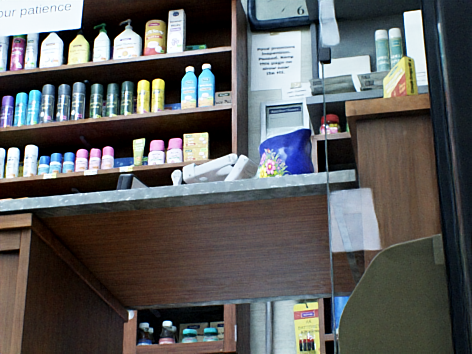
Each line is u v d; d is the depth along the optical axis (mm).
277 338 3492
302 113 3821
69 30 4086
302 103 3837
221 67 3856
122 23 3993
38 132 3811
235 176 2124
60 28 2027
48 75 3907
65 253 1873
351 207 1644
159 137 3849
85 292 1975
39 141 3877
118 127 3776
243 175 2135
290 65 3926
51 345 1777
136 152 3706
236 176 2124
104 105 3967
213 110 3660
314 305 3487
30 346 1685
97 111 3816
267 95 3894
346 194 1655
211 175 2184
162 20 4023
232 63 3724
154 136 3842
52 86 3873
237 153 3577
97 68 3861
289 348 3469
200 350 3277
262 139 3799
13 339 1656
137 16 3997
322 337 3225
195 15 3992
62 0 2055
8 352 1661
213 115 3694
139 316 3611
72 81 3948
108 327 2095
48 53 3938
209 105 3693
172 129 3791
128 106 3802
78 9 2038
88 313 1981
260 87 3912
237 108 3657
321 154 3611
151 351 3309
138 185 1855
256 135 3832
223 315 3558
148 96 3806
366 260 1591
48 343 1764
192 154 3619
